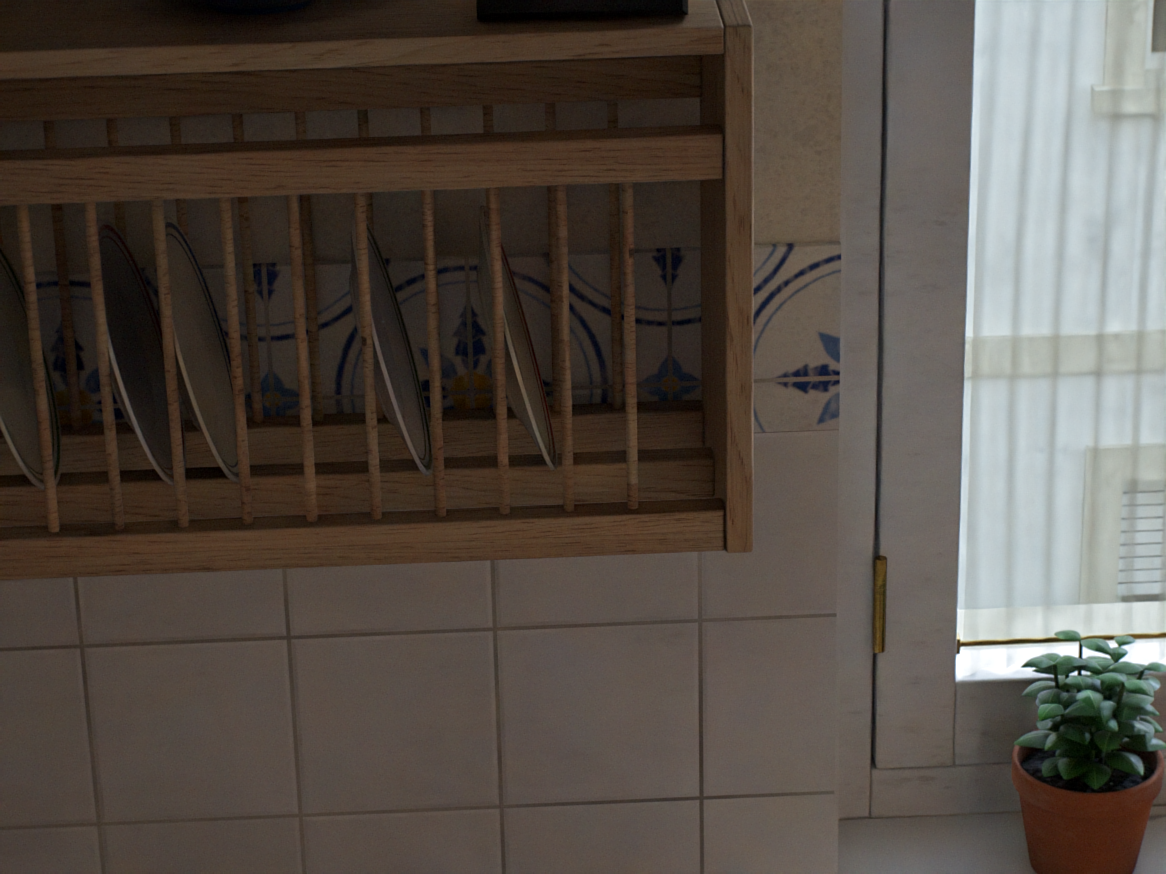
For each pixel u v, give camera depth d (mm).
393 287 2244
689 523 2126
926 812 2597
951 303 2409
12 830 2420
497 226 2043
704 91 2159
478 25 1997
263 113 2204
